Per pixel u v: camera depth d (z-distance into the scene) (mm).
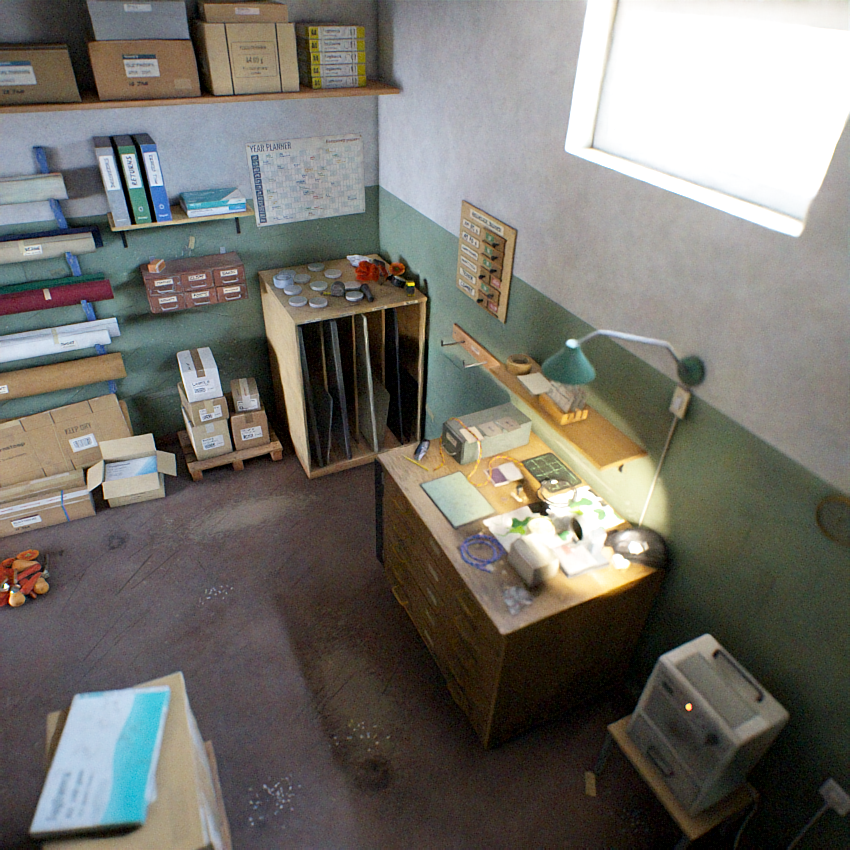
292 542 3619
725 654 2064
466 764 2634
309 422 3923
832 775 1965
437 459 2819
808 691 1969
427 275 3661
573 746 2706
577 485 2700
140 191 3159
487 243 2957
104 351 3764
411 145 3443
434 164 3268
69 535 3619
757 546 2008
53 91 2758
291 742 2691
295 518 3776
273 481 4039
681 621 2421
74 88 2782
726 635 2226
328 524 3743
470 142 2916
